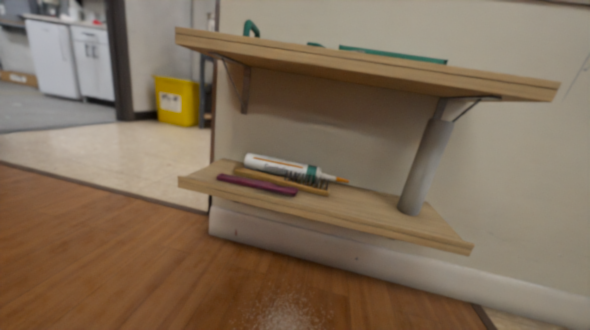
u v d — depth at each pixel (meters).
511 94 0.334
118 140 1.585
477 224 0.616
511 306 0.658
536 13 0.461
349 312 0.579
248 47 0.381
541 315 0.650
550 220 0.579
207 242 0.742
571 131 0.512
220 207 0.753
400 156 0.597
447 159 0.578
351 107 0.582
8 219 0.694
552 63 0.481
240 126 0.653
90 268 0.578
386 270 0.697
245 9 0.556
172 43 2.483
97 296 0.512
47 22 2.616
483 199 0.593
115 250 0.647
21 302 0.474
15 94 2.519
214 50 0.397
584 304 0.618
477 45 0.495
